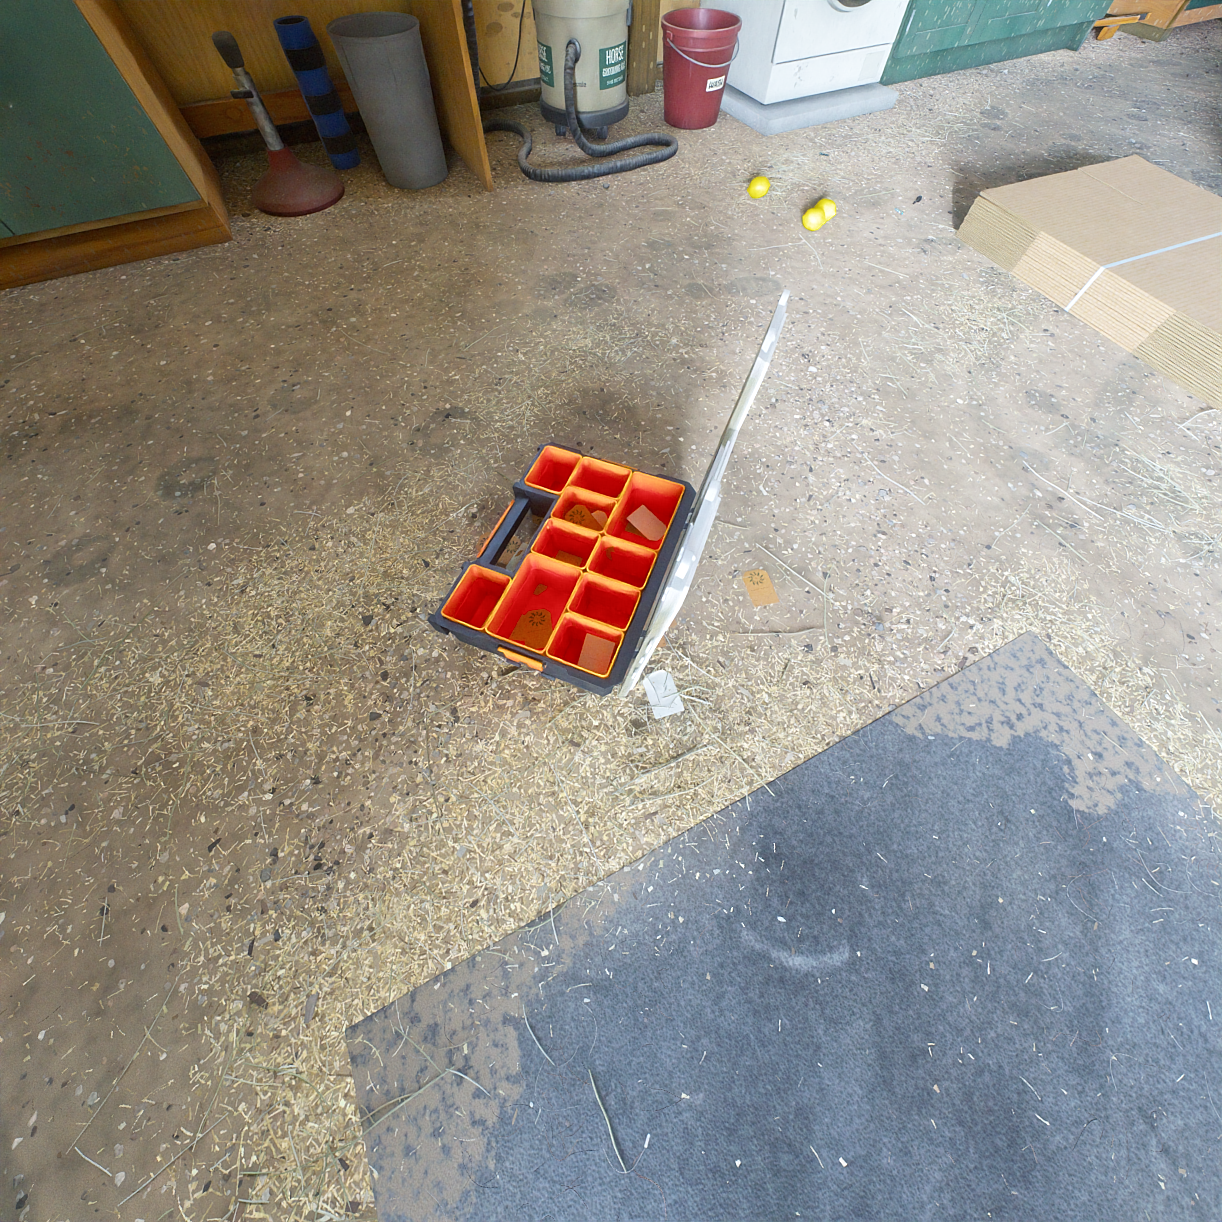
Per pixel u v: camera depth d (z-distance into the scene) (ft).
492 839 2.046
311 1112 1.638
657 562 2.380
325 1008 1.772
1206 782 2.156
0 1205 1.536
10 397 3.414
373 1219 1.517
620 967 1.827
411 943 1.868
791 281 4.159
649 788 2.143
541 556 2.380
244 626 2.537
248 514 2.900
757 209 4.792
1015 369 3.575
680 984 1.802
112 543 2.795
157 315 3.901
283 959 1.845
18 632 2.516
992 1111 1.636
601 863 2.000
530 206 4.818
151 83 4.042
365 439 3.211
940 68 6.628
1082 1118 1.628
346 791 2.140
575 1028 1.740
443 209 4.783
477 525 2.864
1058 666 2.422
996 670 2.411
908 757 2.205
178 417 3.316
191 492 2.986
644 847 2.029
